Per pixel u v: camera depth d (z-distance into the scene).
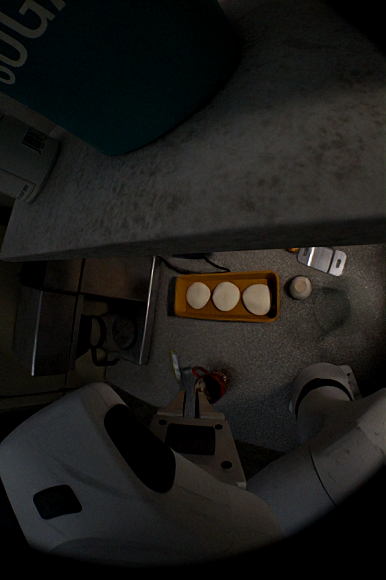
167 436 0.104
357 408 0.126
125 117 0.070
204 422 0.135
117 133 0.079
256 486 0.143
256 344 0.497
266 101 0.052
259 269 0.546
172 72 0.056
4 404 0.526
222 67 0.059
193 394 0.567
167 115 0.070
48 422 0.050
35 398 0.620
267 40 0.055
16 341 0.502
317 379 0.306
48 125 0.260
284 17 0.050
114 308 0.818
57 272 0.468
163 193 0.073
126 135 0.080
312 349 0.399
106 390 0.064
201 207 0.061
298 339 0.429
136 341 0.703
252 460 0.957
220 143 0.061
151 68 0.053
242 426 0.443
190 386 0.582
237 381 0.498
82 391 0.056
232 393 0.495
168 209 0.069
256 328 0.510
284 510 0.095
